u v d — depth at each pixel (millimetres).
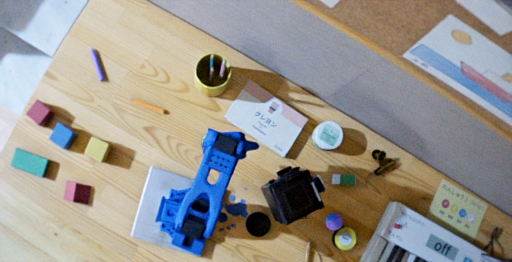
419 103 799
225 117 1005
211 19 947
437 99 745
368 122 1041
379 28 611
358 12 602
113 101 990
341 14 631
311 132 1046
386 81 790
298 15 733
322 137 1005
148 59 1011
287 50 897
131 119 992
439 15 508
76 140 969
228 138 750
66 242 1611
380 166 1049
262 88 1023
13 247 1576
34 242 1592
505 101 594
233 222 1000
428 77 663
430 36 557
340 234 1012
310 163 1038
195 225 732
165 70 1014
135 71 1004
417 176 1073
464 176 1025
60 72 979
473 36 504
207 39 1035
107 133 981
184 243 743
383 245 995
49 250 1597
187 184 978
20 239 1584
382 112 937
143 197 962
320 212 1030
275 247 1007
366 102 933
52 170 954
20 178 941
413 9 526
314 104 1055
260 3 762
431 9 506
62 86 977
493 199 1061
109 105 988
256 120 1013
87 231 952
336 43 757
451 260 1010
